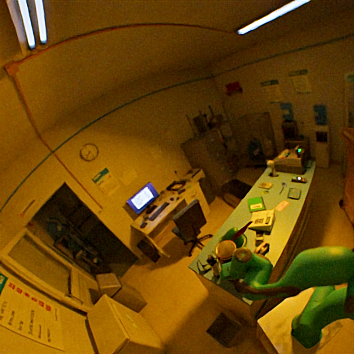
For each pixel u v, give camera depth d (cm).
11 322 72.6
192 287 220.1
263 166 318.3
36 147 134.4
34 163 142.4
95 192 216.2
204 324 178.3
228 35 77.8
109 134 190.4
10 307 81.4
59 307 149.4
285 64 113.2
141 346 139.2
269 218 107.2
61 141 153.4
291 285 36.4
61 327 125.4
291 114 199.8
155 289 251.3
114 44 53.1
